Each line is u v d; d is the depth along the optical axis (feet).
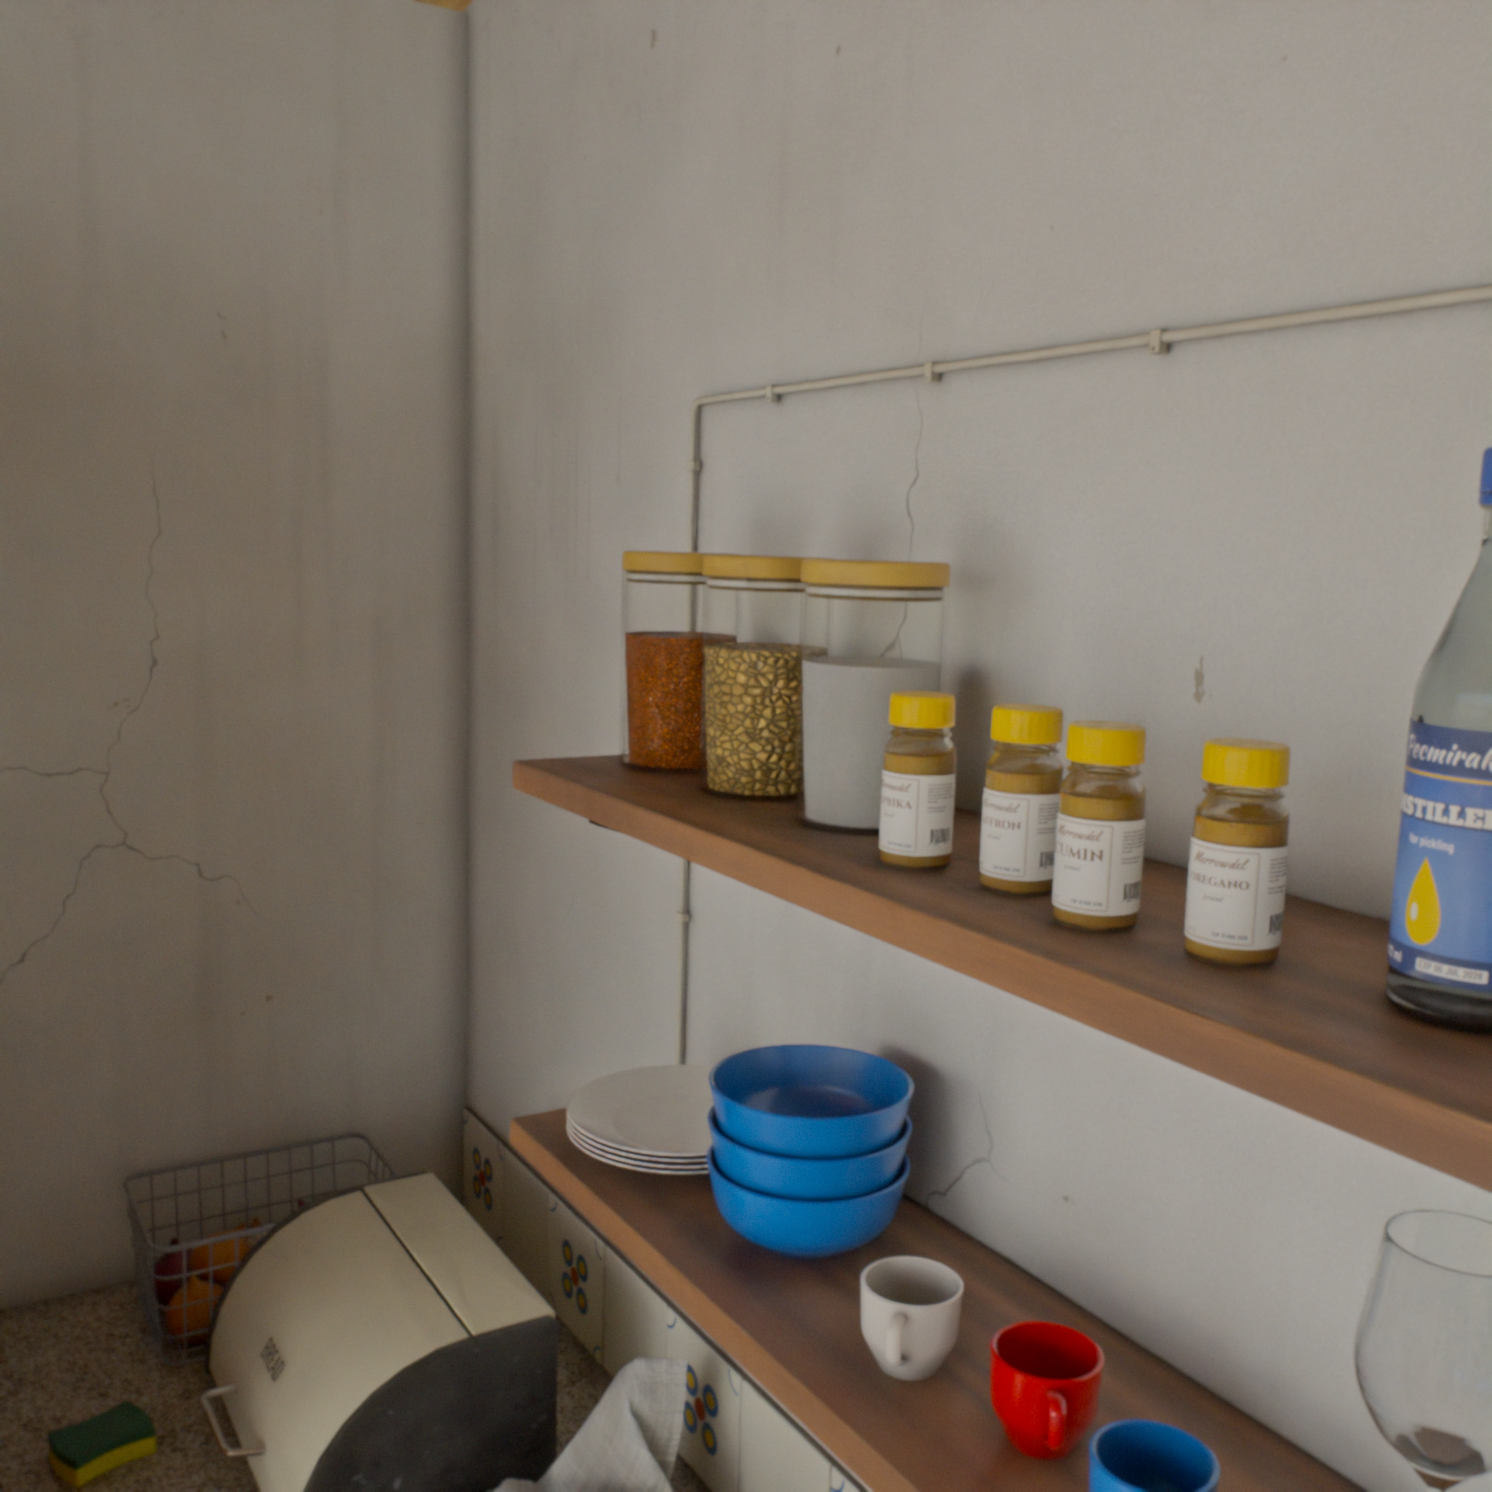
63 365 5.355
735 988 4.480
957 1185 3.592
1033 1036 3.327
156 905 5.788
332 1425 4.356
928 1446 2.706
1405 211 2.437
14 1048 5.583
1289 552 2.668
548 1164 3.945
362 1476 4.337
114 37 5.298
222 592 5.759
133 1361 5.357
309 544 5.913
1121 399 3.002
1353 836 2.581
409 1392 4.382
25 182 5.212
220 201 5.562
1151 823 2.988
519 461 5.732
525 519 5.709
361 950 6.262
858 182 3.739
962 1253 3.452
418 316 6.021
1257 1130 2.794
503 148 5.716
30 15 5.151
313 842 6.088
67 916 5.619
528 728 5.786
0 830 5.455
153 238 5.456
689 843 3.173
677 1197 3.702
